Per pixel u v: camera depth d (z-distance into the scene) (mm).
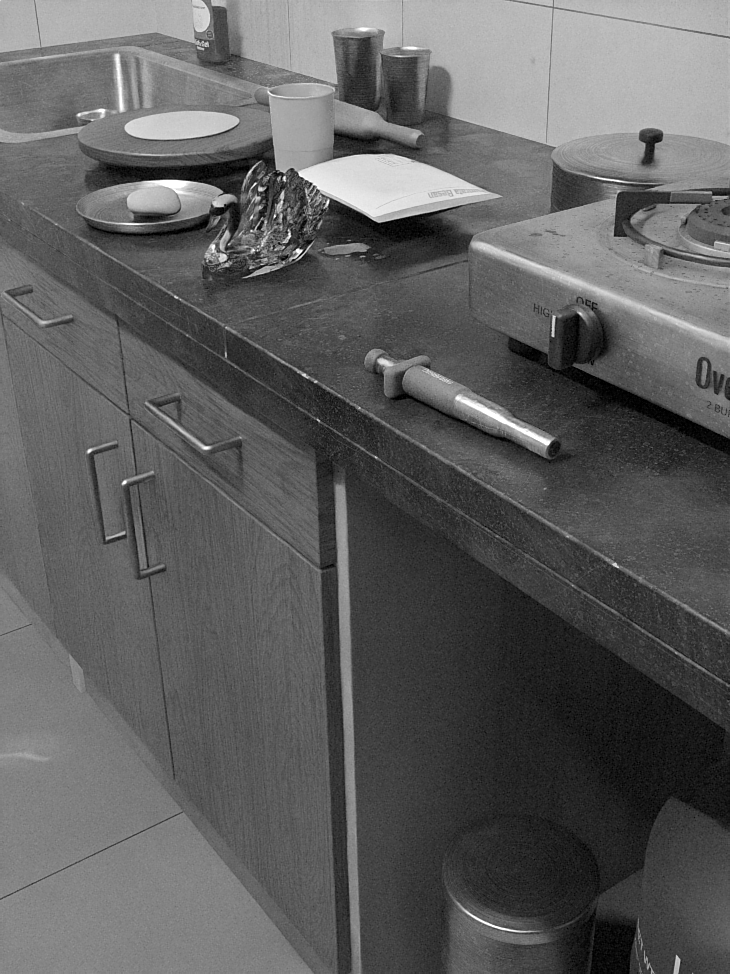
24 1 2167
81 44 2226
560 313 849
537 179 1416
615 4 1399
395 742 1221
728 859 1037
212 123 1512
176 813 1722
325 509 1067
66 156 1547
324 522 1072
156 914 1568
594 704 1400
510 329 944
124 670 1664
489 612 1226
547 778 1404
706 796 1107
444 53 1668
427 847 1322
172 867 1636
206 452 1130
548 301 898
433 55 1688
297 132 1383
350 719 1173
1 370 1722
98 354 1388
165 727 1590
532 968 1225
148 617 1516
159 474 1343
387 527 1096
